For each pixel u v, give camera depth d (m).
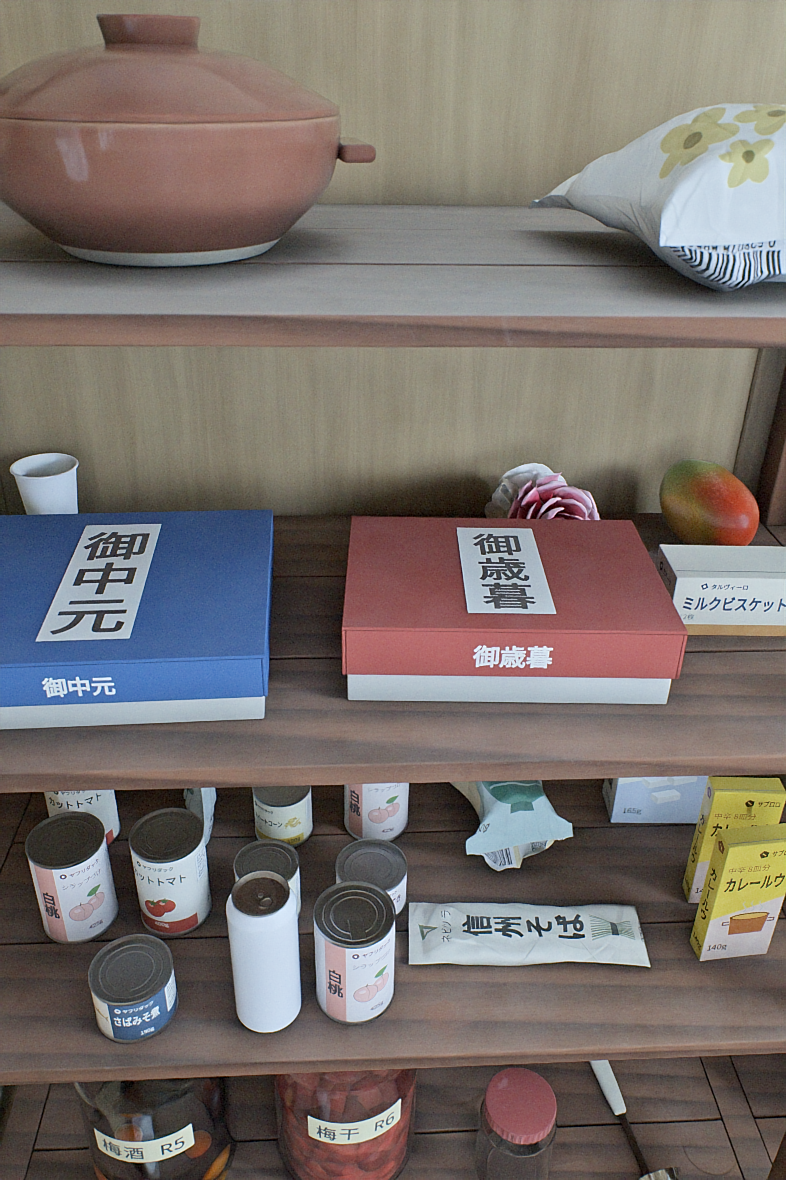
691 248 0.583
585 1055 0.933
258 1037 0.932
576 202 0.720
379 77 0.905
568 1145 1.232
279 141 0.604
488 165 0.949
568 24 0.892
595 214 0.708
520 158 0.947
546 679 0.793
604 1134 1.245
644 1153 1.225
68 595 0.817
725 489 1.003
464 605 0.795
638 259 0.722
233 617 0.791
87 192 0.588
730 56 0.913
